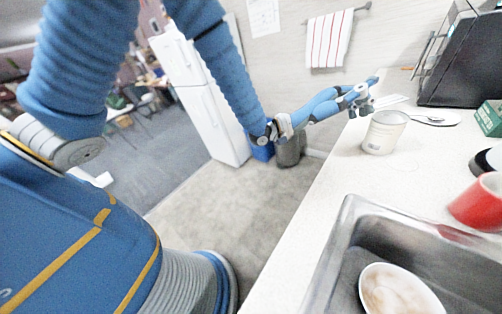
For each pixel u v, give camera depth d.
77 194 0.392
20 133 0.322
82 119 0.323
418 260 0.362
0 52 4.037
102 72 0.284
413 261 0.374
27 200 0.294
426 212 0.336
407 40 0.833
